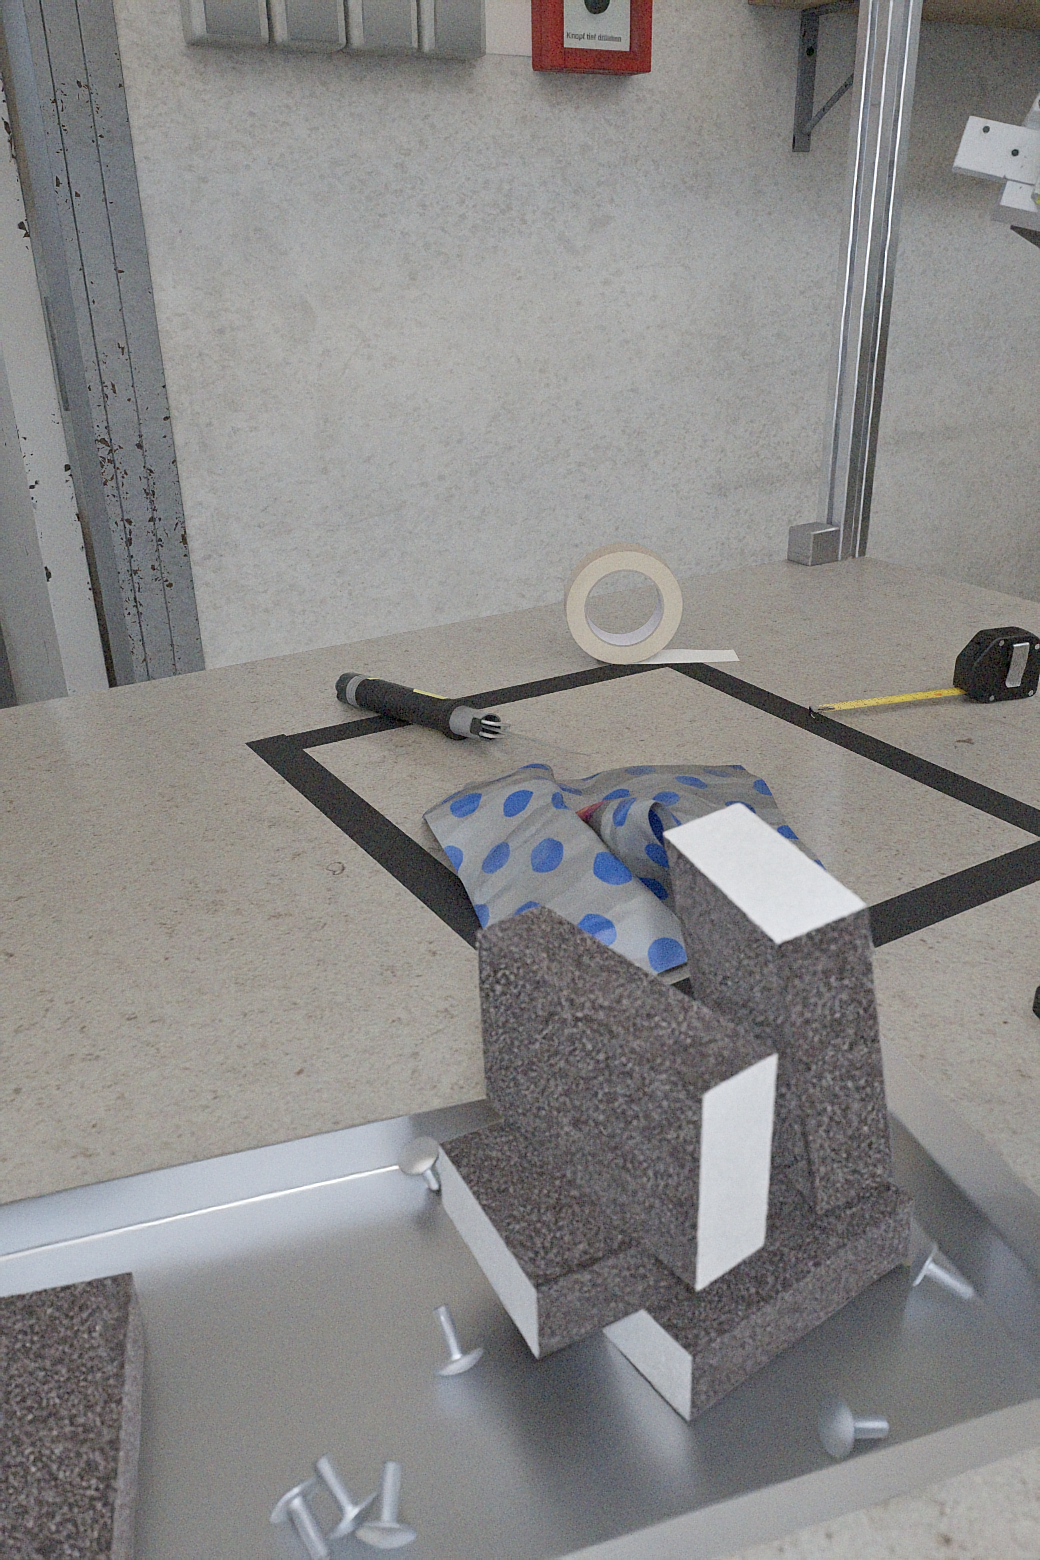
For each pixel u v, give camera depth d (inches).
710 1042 12.30
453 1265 15.74
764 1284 14.01
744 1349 13.78
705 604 43.66
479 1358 14.43
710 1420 13.60
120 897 24.94
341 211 44.66
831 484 48.48
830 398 47.26
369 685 33.67
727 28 50.11
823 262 56.97
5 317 45.83
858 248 44.35
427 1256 15.89
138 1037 20.51
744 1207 12.66
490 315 49.19
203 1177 16.49
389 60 43.64
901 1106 16.46
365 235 45.42
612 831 22.70
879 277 45.02
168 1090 19.20
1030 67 59.28
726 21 49.97
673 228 52.15
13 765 31.45
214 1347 14.65
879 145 42.57
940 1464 12.71
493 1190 14.10
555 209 49.01
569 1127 13.90
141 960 22.72
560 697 35.19
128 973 22.32
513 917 14.73
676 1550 11.87
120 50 39.22
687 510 58.03
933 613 42.02
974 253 61.74
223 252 43.04
